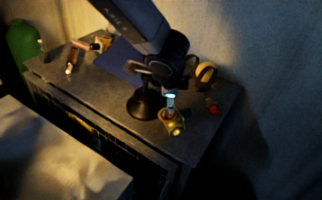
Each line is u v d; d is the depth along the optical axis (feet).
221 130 3.638
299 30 2.240
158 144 2.080
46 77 2.713
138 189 2.794
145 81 2.127
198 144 2.120
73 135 3.242
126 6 0.807
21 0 3.670
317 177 3.053
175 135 2.160
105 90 2.619
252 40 2.571
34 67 2.852
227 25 2.646
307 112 2.648
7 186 1.712
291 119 2.818
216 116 2.438
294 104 2.689
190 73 2.912
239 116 3.272
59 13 4.399
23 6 3.741
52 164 1.960
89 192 1.798
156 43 0.942
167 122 2.106
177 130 2.178
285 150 3.124
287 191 3.520
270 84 2.731
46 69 2.840
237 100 3.141
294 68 2.467
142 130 2.195
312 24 2.147
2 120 2.291
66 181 1.852
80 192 1.791
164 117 2.093
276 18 2.304
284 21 2.275
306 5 2.093
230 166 3.991
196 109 2.498
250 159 3.612
